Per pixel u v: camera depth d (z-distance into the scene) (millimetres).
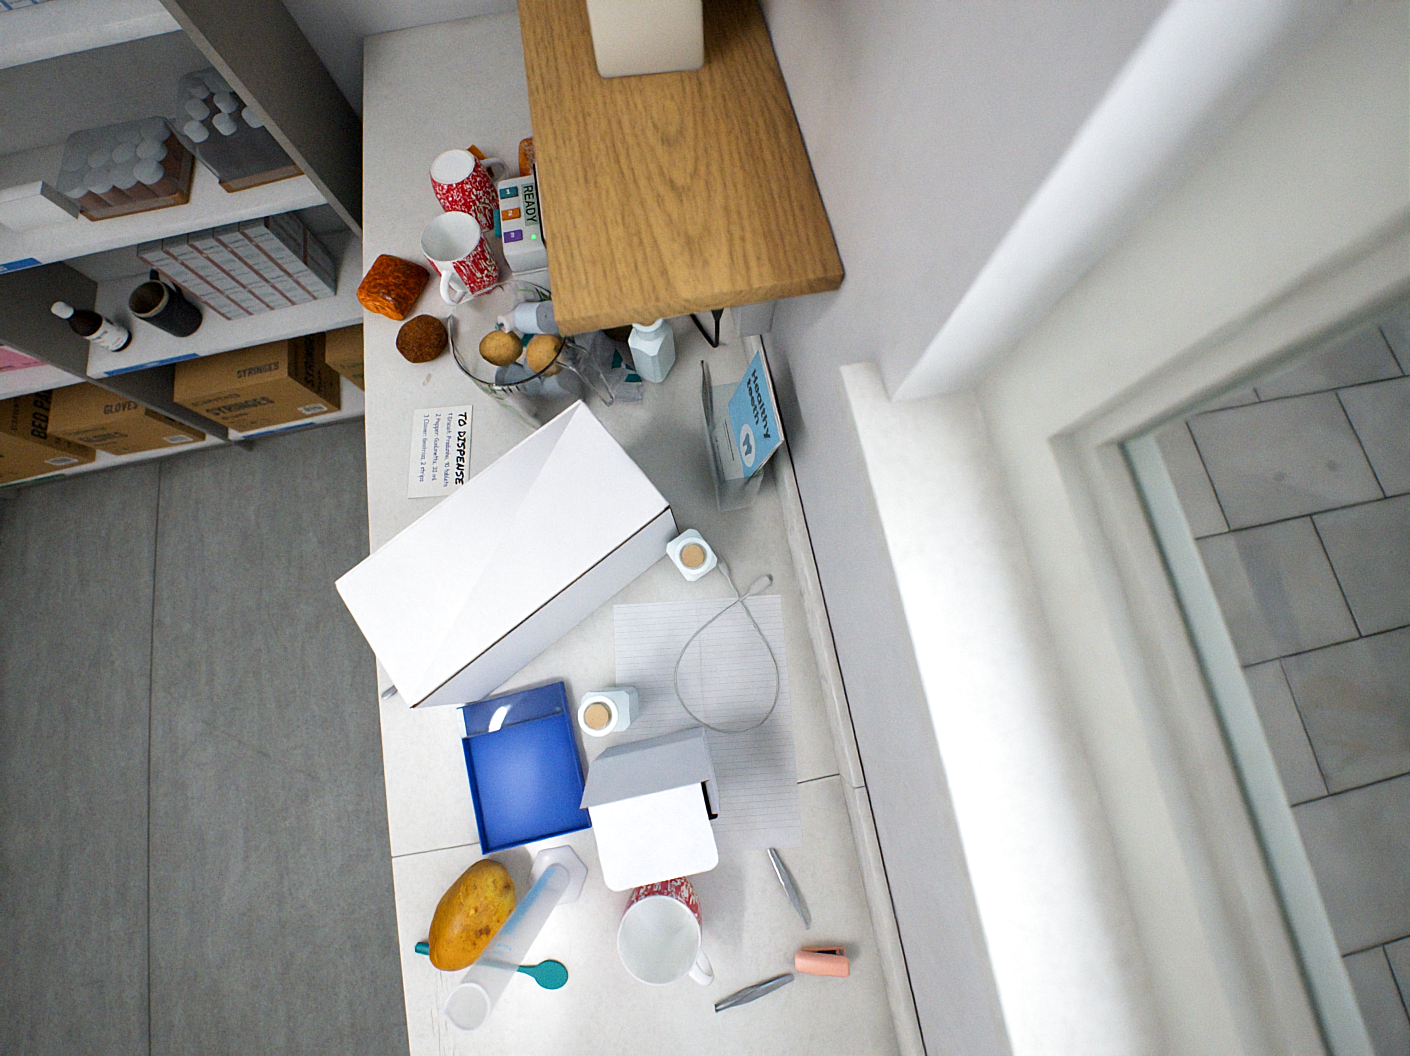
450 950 539
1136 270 208
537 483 564
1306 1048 207
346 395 1659
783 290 376
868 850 565
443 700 557
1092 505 274
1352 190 135
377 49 924
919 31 226
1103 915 274
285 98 822
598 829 492
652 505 554
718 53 418
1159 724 249
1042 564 305
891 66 255
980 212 213
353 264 1282
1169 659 244
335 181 939
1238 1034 218
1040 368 276
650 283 367
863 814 572
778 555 708
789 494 655
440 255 767
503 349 645
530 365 633
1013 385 301
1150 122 156
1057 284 239
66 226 914
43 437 1476
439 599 535
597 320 369
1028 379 287
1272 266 159
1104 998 265
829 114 342
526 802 633
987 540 322
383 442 747
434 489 729
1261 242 161
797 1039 581
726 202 383
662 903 609
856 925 608
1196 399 217
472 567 543
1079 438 277
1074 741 295
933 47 219
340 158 968
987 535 322
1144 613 253
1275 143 151
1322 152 140
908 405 342
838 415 453
